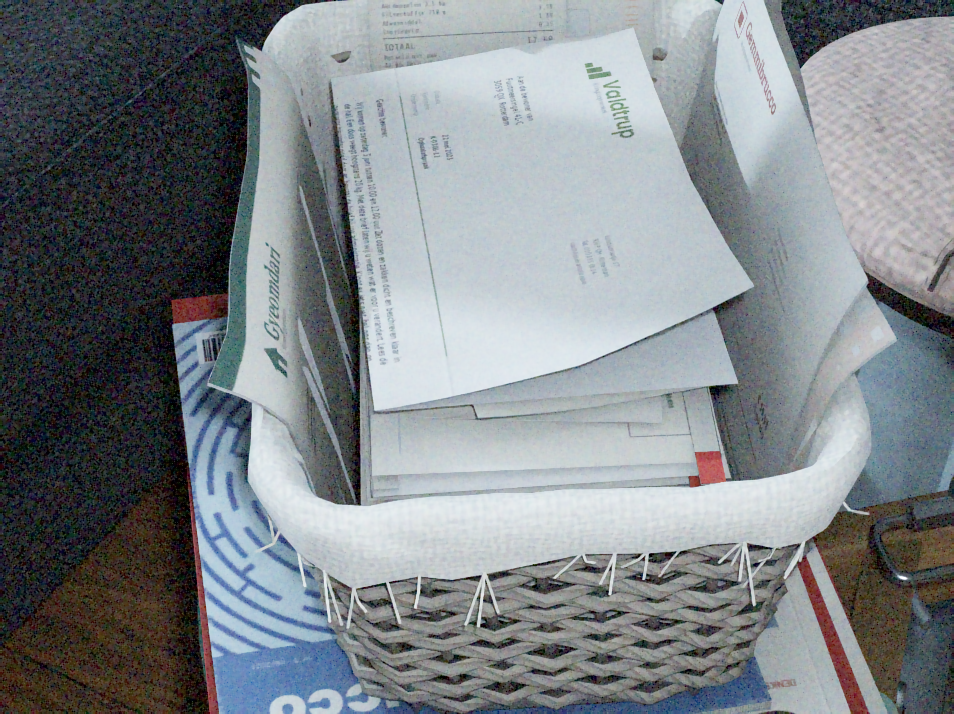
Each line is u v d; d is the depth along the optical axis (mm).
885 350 1180
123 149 1101
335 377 720
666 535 594
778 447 655
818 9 1181
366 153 725
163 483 1451
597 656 664
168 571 1386
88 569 1389
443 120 736
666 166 694
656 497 588
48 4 1150
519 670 663
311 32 791
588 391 630
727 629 657
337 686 695
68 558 1164
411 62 802
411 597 625
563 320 638
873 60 915
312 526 588
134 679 1314
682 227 662
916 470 1184
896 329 1175
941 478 1183
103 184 1089
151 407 1192
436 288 662
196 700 1300
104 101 1106
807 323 636
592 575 621
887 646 755
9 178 1053
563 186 696
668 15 802
